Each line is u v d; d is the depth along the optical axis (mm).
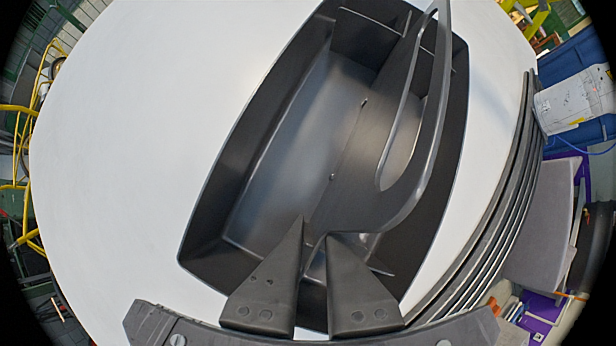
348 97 205
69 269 137
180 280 170
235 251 168
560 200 292
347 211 85
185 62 212
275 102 167
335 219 98
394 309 52
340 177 143
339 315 54
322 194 189
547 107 151
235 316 50
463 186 201
